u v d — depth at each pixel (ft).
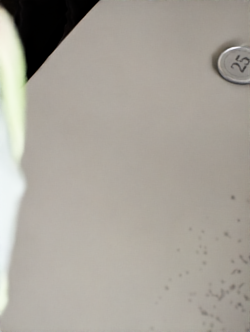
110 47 0.601
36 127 0.572
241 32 0.542
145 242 0.448
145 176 0.485
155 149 0.498
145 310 0.413
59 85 0.596
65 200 0.503
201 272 0.414
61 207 0.500
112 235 0.464
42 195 0.517
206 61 0.536
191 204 0.452
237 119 0.482
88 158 0.521
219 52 0.536
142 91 0.544
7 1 2.646
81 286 0.446
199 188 0.458
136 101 0.539
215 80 0.517
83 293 0.441
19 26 2.032
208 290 0.403
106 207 0.482
